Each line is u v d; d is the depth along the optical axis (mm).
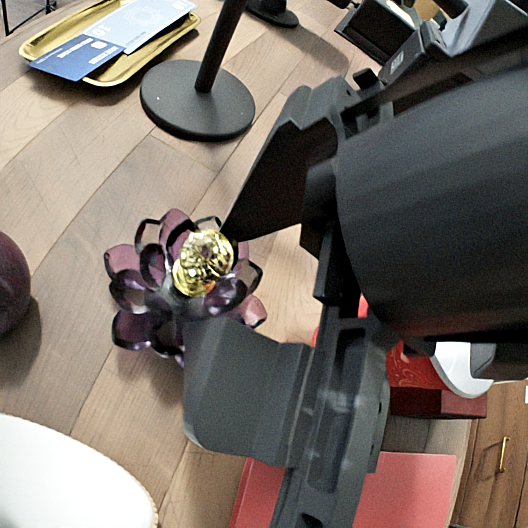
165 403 163
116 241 185
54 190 178
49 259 163
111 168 200
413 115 54
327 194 68
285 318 214
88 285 169
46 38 204
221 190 230
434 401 185
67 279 164
